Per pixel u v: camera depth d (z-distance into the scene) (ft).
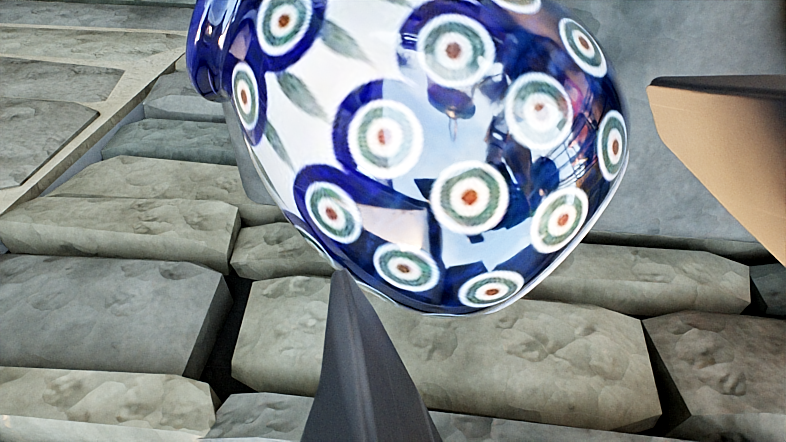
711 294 0.980
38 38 1.823
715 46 0.667
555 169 0.407
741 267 1.039
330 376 0.209
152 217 1.063
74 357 0.829
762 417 0.754
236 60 0.474
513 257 0.431
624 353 0.864
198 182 1.217
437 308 0.492
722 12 0.639
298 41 0.420
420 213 0.412
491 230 0.414
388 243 0.436
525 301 0.925
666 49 0.676
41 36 1.836
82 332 0.859
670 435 0.812
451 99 0.388
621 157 0.458
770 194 0.254
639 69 0.697
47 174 1.220
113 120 1.443
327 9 0.413
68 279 0.938
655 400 0.817
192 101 1.458
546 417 0.789
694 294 0.980
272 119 0.445
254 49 0.451
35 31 1.874
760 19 0.640
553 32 0.421
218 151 1.329
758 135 0.240
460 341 0.859
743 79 0.243
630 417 0.790
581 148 0.414
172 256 1.029
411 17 0.396
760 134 0.239
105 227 1.038
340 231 0.455
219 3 0.448
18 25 1.959
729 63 0.679
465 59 0.391
